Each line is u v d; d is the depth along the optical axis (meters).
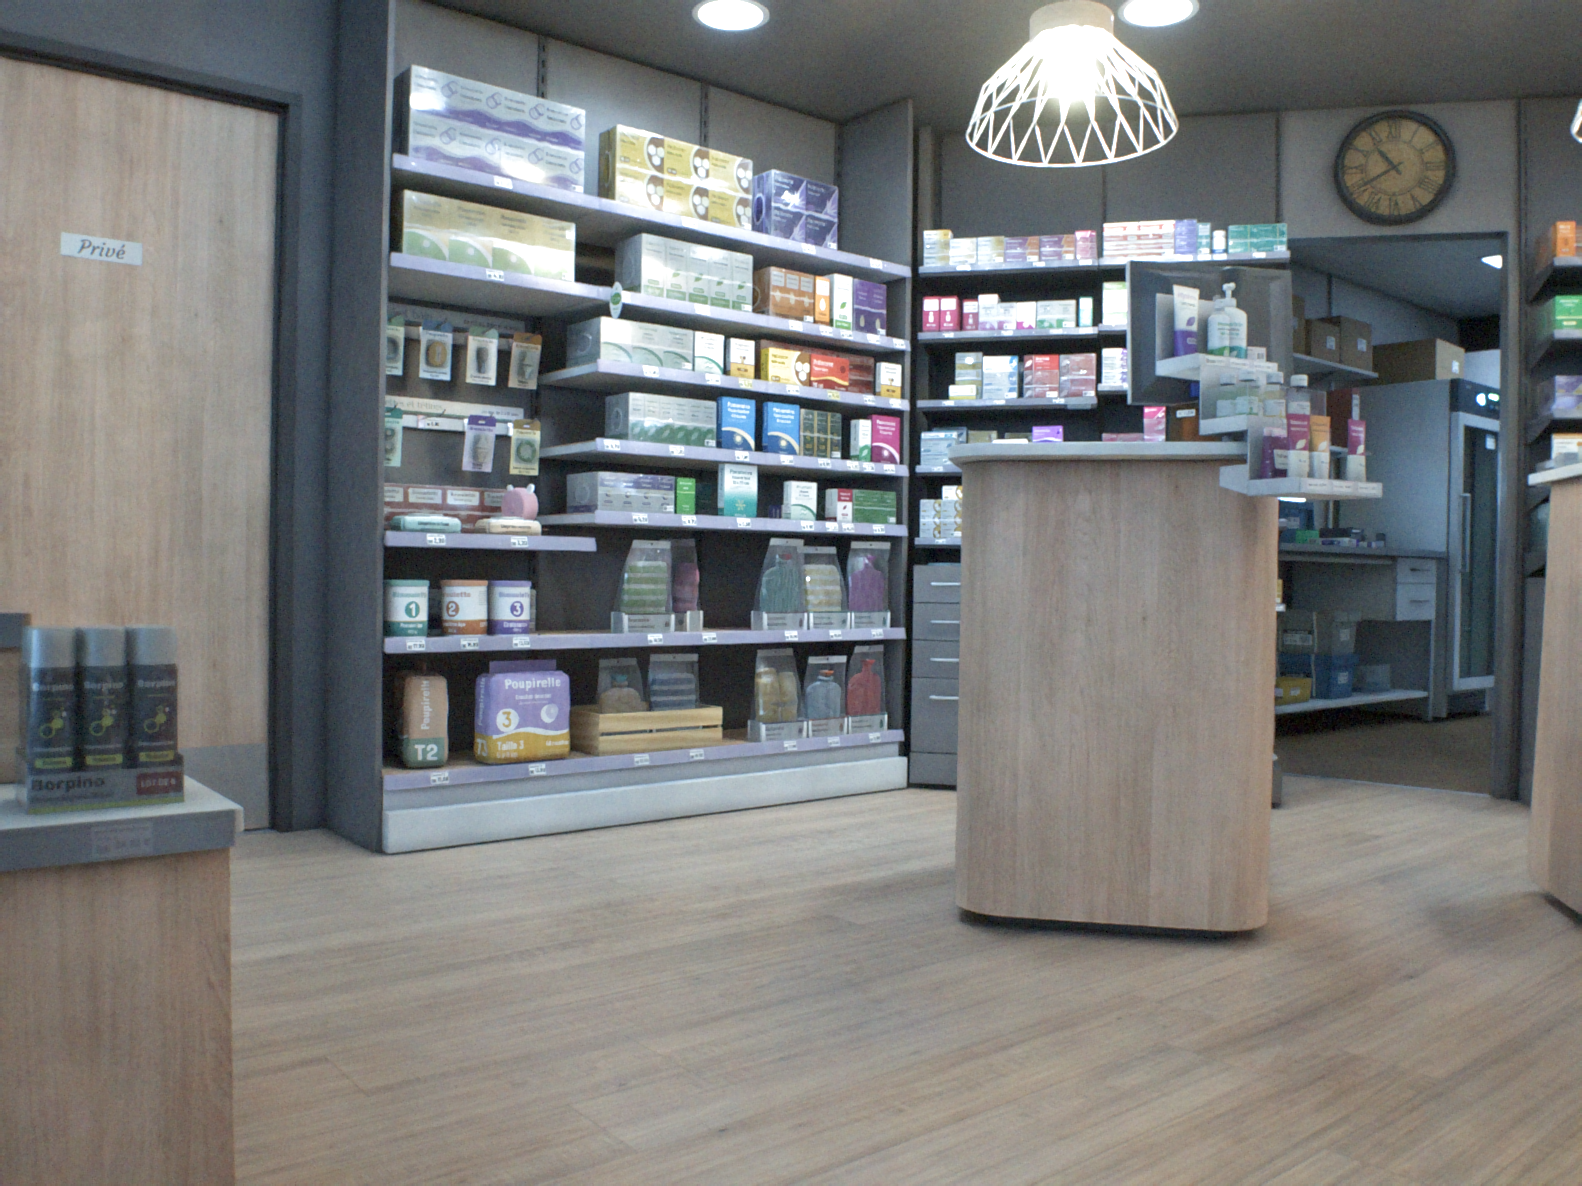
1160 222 4.261
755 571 4.528
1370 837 3.672
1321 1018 2.139
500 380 3.890
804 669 4.681
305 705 3.565
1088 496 2.610
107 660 1.175
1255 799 2.566
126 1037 1.146
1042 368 4.377
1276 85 4.254
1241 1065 1.930
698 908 2.827
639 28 3.912
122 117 3.269
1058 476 2.623
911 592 4.896
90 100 3.218
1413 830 3.777
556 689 3.631
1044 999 2.239
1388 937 2.631
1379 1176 1.556
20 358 3.137
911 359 4.885
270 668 3.541
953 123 4.717
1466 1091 1.818
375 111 3.326
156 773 1.201
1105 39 3.000
